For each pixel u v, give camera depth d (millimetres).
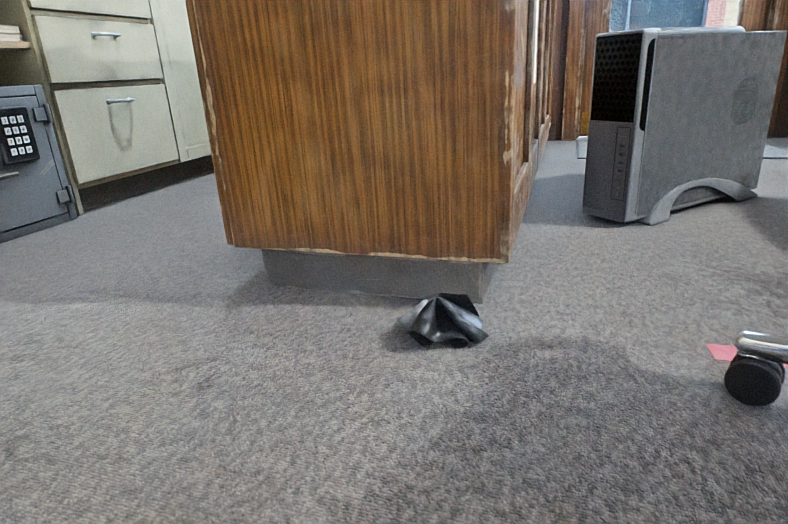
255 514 547
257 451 640
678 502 531
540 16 1524
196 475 606
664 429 636
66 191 1774
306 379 785
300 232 1056
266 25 926
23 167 1634
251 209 1073
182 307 1061
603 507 531
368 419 686
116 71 1964
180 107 2311
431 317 837
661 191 1406
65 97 1771
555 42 2803
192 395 760
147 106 2120
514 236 1027
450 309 843
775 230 1303
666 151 1368
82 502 575
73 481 607
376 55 884
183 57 2309
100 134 1914
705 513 516
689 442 612
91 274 1278
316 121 960
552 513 527
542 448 617
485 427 658
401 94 894
